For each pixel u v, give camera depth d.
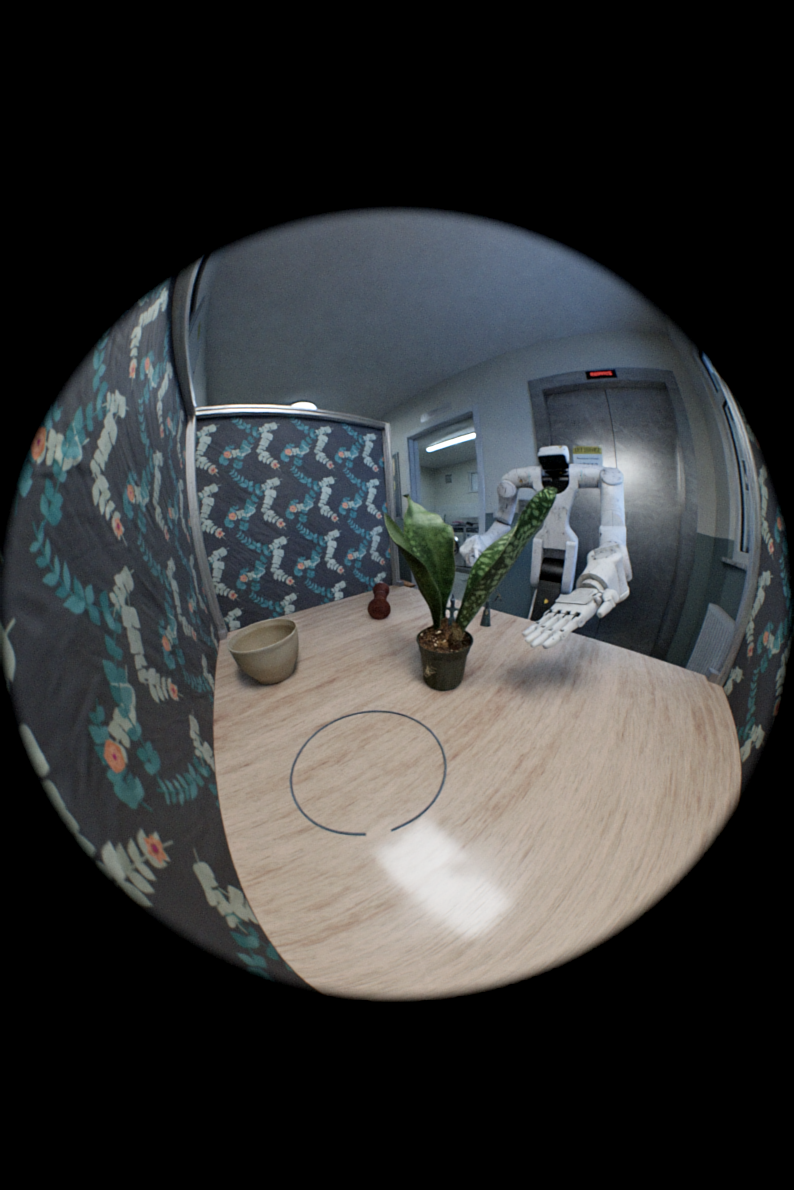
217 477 0.536
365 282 0.399
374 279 0.381
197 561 0.542
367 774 0.241
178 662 0.250
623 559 0.314
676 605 0.696
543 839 0.126
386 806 0.198
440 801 0.199
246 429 0.538
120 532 0.132
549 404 0.998
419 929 0.062
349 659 0.511
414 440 2.083
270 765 0.242
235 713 0.332
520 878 0.094
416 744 0.284
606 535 0.462
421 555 0.383
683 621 0.666
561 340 0.608
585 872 0.068
